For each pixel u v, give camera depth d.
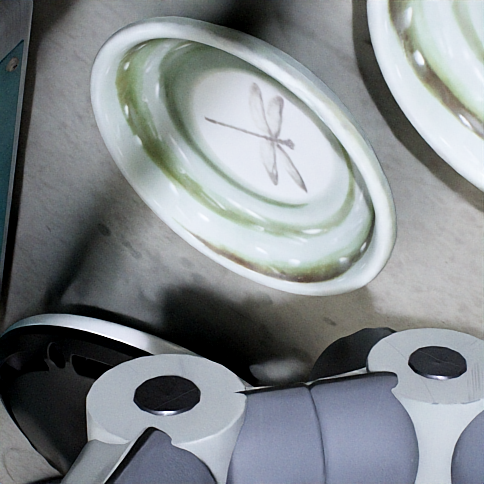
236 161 0.393
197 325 0.499
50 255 0.525
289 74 0.330
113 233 0.485
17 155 0.483
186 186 0.407
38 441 0.534
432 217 0.377
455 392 0.199
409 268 0.400
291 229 0.398
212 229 0.408
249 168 0.392
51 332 0.472
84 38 0.409
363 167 0.337
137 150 0.400
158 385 0.197
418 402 0.197
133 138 0.397
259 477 0.192
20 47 0.390
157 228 0.465
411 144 0.360
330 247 0.389
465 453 0.198
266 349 0.483
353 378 0.200
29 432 0.537
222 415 0.191
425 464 0.201
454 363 0.205
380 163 0.373
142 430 0.187
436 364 0.205
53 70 0.431
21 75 0.406
